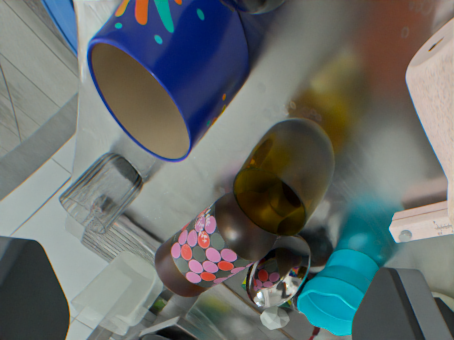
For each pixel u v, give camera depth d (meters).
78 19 0.387
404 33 0.266
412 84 0.250
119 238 0.723
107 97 0.305
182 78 0.270
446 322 0.069
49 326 0.067
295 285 0.457
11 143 2.397
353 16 0.271
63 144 1.405
